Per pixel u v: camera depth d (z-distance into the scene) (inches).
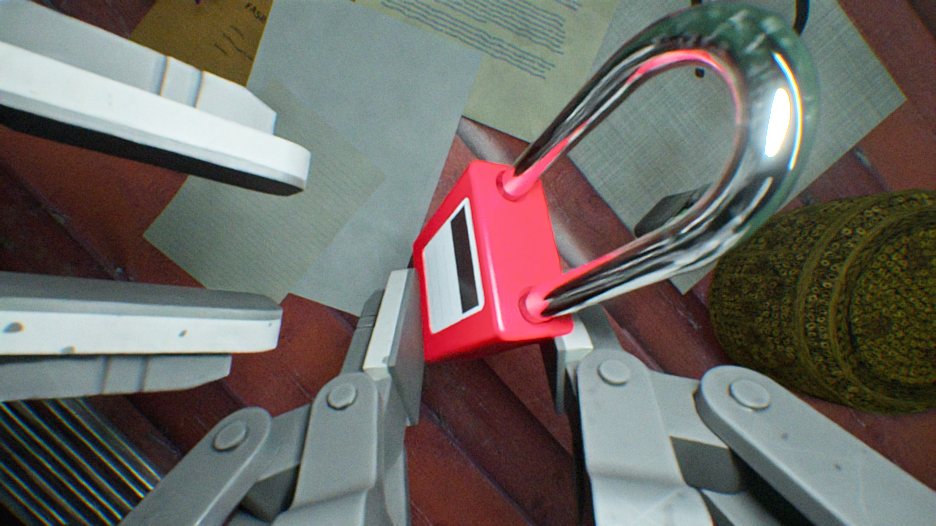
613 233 14.46
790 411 1.98
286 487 2.41
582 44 13.77
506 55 13.68
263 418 2.43
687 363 14.96
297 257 13.86
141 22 13.06
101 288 2.07
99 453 13.43
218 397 14.24
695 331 14.88
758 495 2.31
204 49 13.19
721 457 2.12
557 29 13.70
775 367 12.46
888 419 15.50
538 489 15.05
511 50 13.67
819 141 14.43
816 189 14.69
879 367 10.53
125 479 13.52
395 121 13.65
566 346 2.64
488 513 15.03
